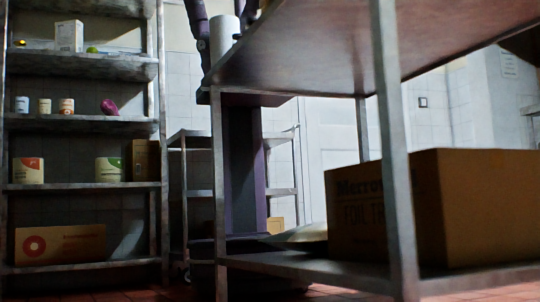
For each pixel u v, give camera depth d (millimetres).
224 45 1977
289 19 1424
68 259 2703
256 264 1552
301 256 1693
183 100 3467
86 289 2951
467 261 1102
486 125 4183
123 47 3363
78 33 2892
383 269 1141
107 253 3139
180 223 3337
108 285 3112
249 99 2508
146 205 3270
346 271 1135
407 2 1356
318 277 1186
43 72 3061
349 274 1070
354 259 1368
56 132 3091
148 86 3343
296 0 1306
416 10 1411
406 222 923
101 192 3081
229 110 2616
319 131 3858
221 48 1976
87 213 3128
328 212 1484
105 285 3108
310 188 3756
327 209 1488
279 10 1361
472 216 1128
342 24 1481
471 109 4145
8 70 2983
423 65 1929
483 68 4264
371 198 1307
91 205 3144
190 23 2421
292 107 3786
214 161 1988
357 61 1834
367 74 2006
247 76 1945
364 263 1315
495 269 1029
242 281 2129
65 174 3113
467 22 1520
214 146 1997
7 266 2750
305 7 1351
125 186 2822
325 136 3872
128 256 3184
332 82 2093
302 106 3815
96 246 2773
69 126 2940
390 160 936
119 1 3124
